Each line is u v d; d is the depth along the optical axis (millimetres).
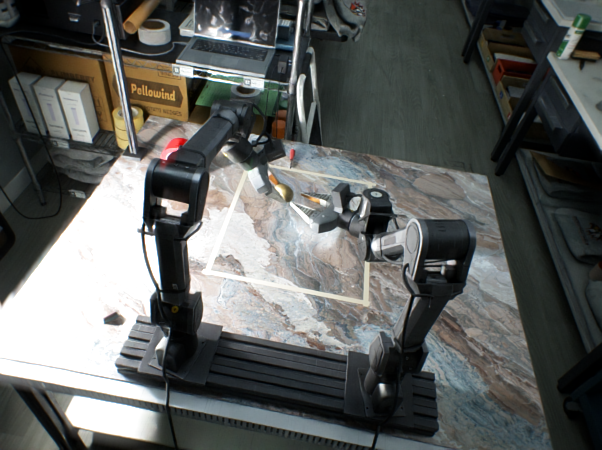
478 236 1337
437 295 654
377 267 1211
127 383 926
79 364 941
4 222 1997
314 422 910
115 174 1362
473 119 3298
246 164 998
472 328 1105
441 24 4543
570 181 2355
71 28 1687
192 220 682
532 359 1934
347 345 1036
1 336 967
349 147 2892
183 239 688
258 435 1374
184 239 689
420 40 4211
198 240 1212
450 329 1096
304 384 917
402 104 3347
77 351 960
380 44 4058
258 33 1732
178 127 1565
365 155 1565
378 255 879
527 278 2257
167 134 1530
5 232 2046
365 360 963
